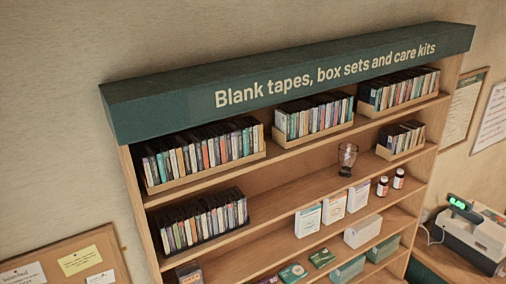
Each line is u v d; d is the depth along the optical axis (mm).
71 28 723
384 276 1921
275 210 1129
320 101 1063
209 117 797
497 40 1657
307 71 892
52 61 730
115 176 916
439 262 1809
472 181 2238
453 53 1210
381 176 1595
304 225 1278
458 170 2049
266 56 945
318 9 1032
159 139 927
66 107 782
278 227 1352
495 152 2239
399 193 1511
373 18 1165
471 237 1753
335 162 1368
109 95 718
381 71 1045
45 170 815
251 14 926
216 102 790
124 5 758
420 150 1423
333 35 1105
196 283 1066
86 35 743
